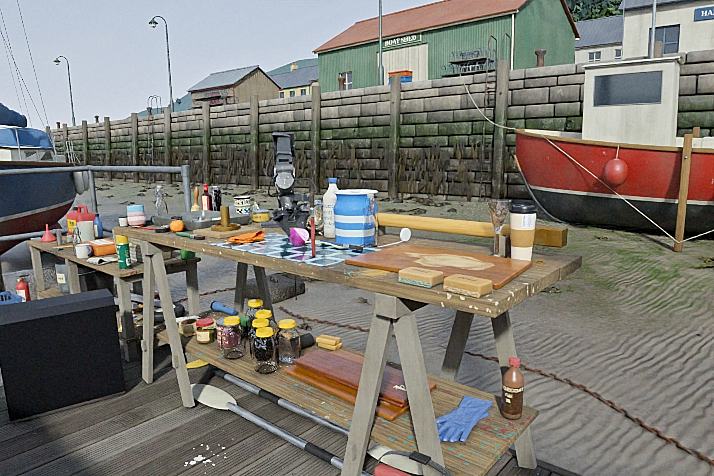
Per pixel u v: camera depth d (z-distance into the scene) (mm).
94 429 2050
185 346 2246
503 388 1592
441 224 1755
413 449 1443
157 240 2096
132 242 2868
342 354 2099
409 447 1454
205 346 2244
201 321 2283
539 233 1521
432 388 1797
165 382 2478
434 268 1369
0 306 2133
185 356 2226
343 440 1959
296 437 1930
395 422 1591
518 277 1310
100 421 2116
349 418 1620
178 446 1929
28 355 2081
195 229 2160
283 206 1784
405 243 1812
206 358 2121
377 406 1666
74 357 2192
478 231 1663
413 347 1308
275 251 1702
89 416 2154
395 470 1154
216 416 2151
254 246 1798
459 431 1501
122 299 2654
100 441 1963
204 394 2305
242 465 1807
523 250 1470
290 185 1733
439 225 1760
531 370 4596
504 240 1575
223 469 1785
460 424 1542
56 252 3208
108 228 3907
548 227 1520
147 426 2074
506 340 1720
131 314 2701
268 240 1914
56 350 2145
